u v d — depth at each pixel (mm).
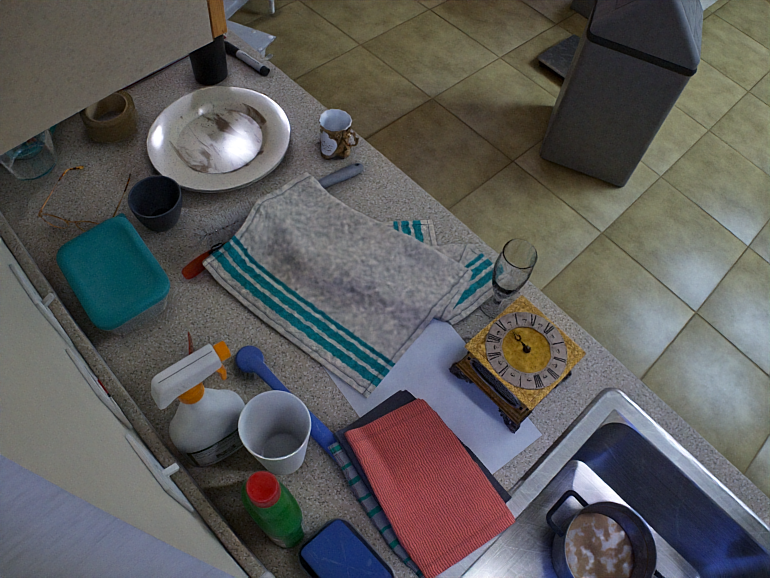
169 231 1044
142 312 964
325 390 925
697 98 2731
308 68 2593
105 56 545
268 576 631
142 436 767
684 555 1010
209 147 1128
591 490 1071
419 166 2360
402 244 1033
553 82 2680
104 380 800
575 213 2310
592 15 1945
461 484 855
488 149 2435
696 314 2129
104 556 259
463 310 1006
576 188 2373
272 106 1173
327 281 998
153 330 950
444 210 1111
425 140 2431
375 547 817
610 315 2097
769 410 1960
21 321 412
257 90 1229
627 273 2192
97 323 868
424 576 791
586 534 1028
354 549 773
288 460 752
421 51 2707
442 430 895
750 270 2250
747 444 1894
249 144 1139
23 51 481
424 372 952
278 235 1026
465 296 1021
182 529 436
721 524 892
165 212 1055
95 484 248
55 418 271
